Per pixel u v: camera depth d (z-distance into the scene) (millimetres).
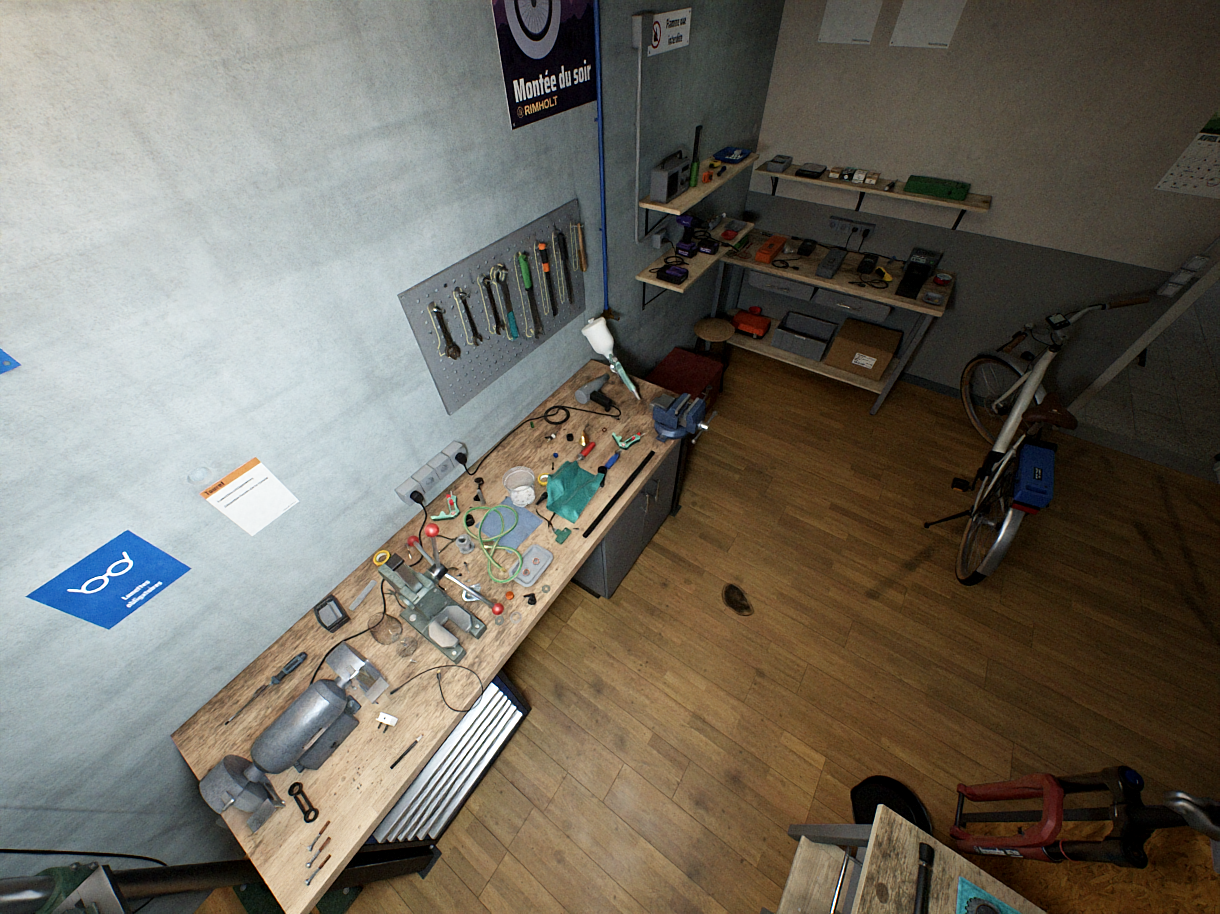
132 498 987
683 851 1758
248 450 1153
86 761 1134
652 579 2525
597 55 1536
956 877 1039
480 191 1403
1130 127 2114
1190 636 2205
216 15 785
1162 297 2421
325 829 1143
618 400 2191
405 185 1200
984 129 2405
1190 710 1995
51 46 659
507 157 1432
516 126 1406
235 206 924
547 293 1862
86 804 1178
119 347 867
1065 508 2726
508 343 1793
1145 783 1831
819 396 3473
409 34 1052
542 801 1880
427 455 1705
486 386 1793
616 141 1839
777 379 3625
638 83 1776
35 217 715
